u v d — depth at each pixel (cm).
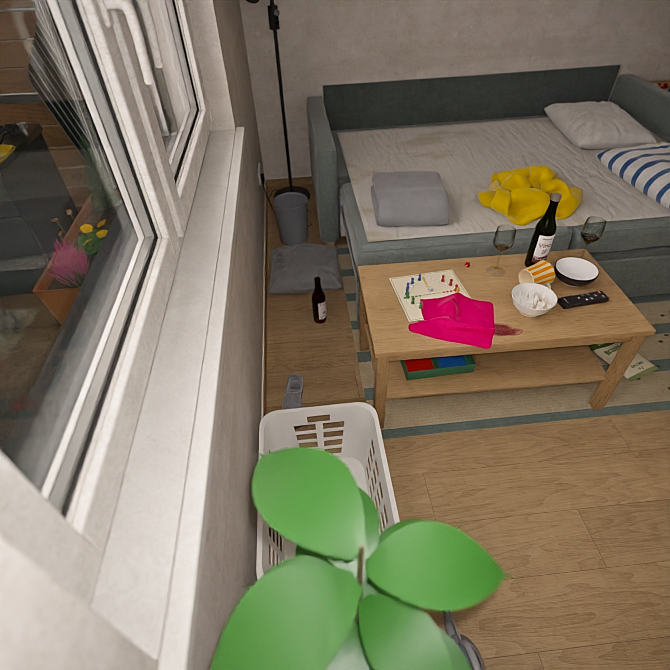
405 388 176.5
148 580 64.0
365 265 202.2
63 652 38.0
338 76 294.9
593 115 267.0
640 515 156.5
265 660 54.0
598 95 316.7
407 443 179.2
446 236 202.6
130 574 64.7
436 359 182.5
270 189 337.6
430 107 310.3
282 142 319.5
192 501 72.1
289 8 268.2
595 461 171.4
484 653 129.8
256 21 270.8
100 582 64.1
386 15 275.4
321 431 165.5
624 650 129.6
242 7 265.7
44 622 35.9
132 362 78.5
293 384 200.9
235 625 57.1
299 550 83.3
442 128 291.7
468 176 242.5
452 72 300.3
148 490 73.7
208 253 122.3
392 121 314.0
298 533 55.5
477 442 178.6
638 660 127.9
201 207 140.6
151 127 101.4
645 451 173.8
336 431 184.1
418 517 158.0
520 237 202.0
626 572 143.9
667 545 149.4
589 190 227.2
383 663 56.5
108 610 61.5
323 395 197.5
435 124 298.0
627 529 153.3
